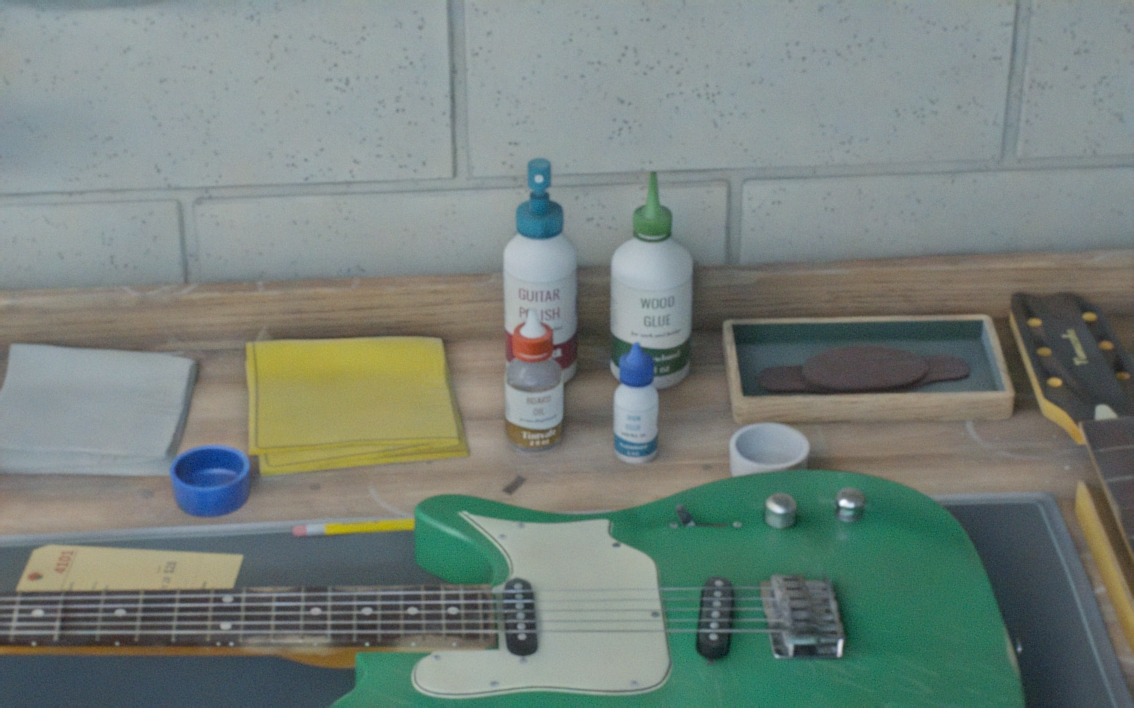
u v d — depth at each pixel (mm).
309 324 1915
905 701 1505
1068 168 1918
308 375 1879
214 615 1533
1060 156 1908
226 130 1857
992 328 1899
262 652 1522
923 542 1636
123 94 1836
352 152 1872
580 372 1895
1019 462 1794
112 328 1907
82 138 1854
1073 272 1929
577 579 1587
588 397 1867
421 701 1488
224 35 1815
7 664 1613
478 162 1883
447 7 1814
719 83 1858
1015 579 1677
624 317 1845
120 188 1878
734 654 1535
